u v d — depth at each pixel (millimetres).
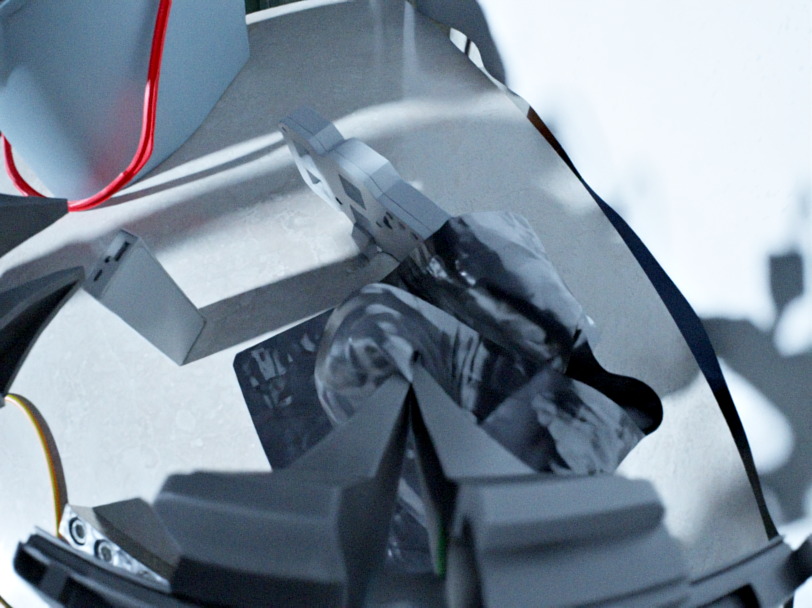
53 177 286
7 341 124
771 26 135
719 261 272
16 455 210
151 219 328
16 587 147
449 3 484
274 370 270
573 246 338
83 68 212
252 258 314
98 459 227
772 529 396
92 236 317
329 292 304
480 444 79
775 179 193
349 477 63
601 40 280
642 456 257
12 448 212
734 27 162
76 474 217
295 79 433
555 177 375
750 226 230
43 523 190
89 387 251
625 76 272
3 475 197
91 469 222
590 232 347
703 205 265
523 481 54
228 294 298
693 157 255
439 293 225
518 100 1197
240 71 444
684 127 249
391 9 543
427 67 454
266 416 254
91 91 235
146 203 337
